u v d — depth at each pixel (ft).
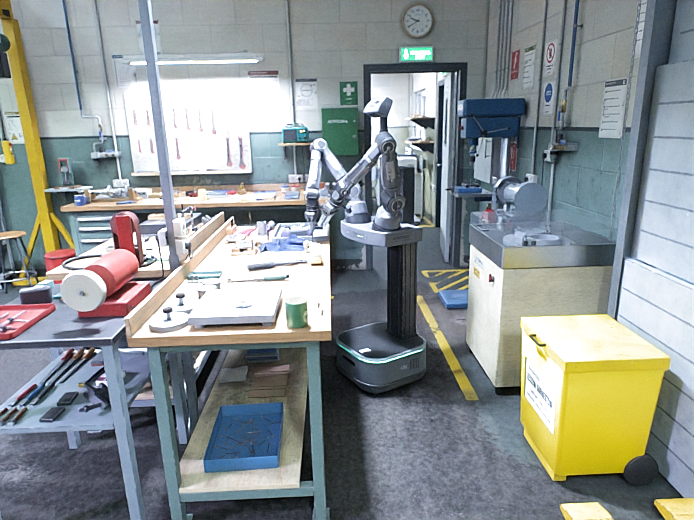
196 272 7.724
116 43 15.359
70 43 15.150
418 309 13.751
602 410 6.592
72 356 7.550
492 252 9.025
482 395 9.351
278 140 16.328
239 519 6.530
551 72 11.322
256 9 15.251
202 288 6.695
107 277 5.971
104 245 9.320
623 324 7.971
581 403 6.544
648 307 7.323
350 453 7.790
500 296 8.770
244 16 15.291
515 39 13.424
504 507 6.626
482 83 16.088
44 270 17.208
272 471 6.465
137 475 6.081
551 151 10.994
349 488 7.040
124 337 8.223
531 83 12.448
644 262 8.085
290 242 9.431
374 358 9.166
